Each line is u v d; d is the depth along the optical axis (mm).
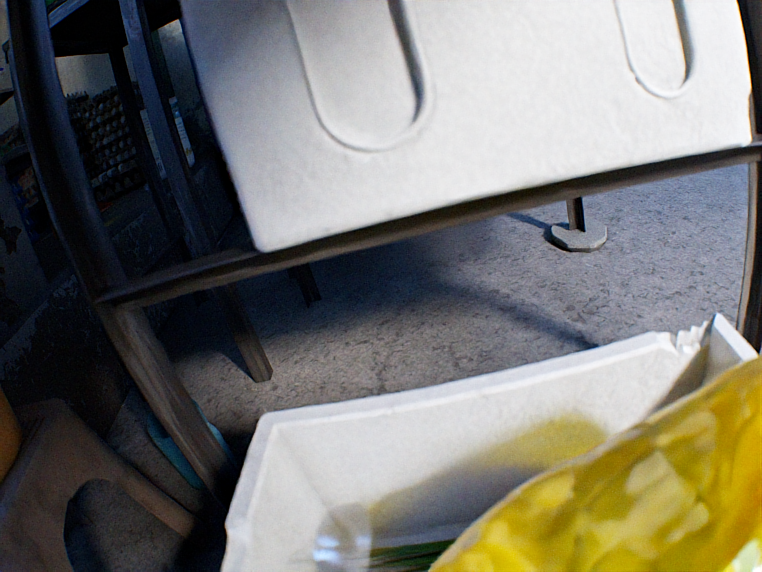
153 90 576
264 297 1128
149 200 1251
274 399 746
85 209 323
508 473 383
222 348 948
